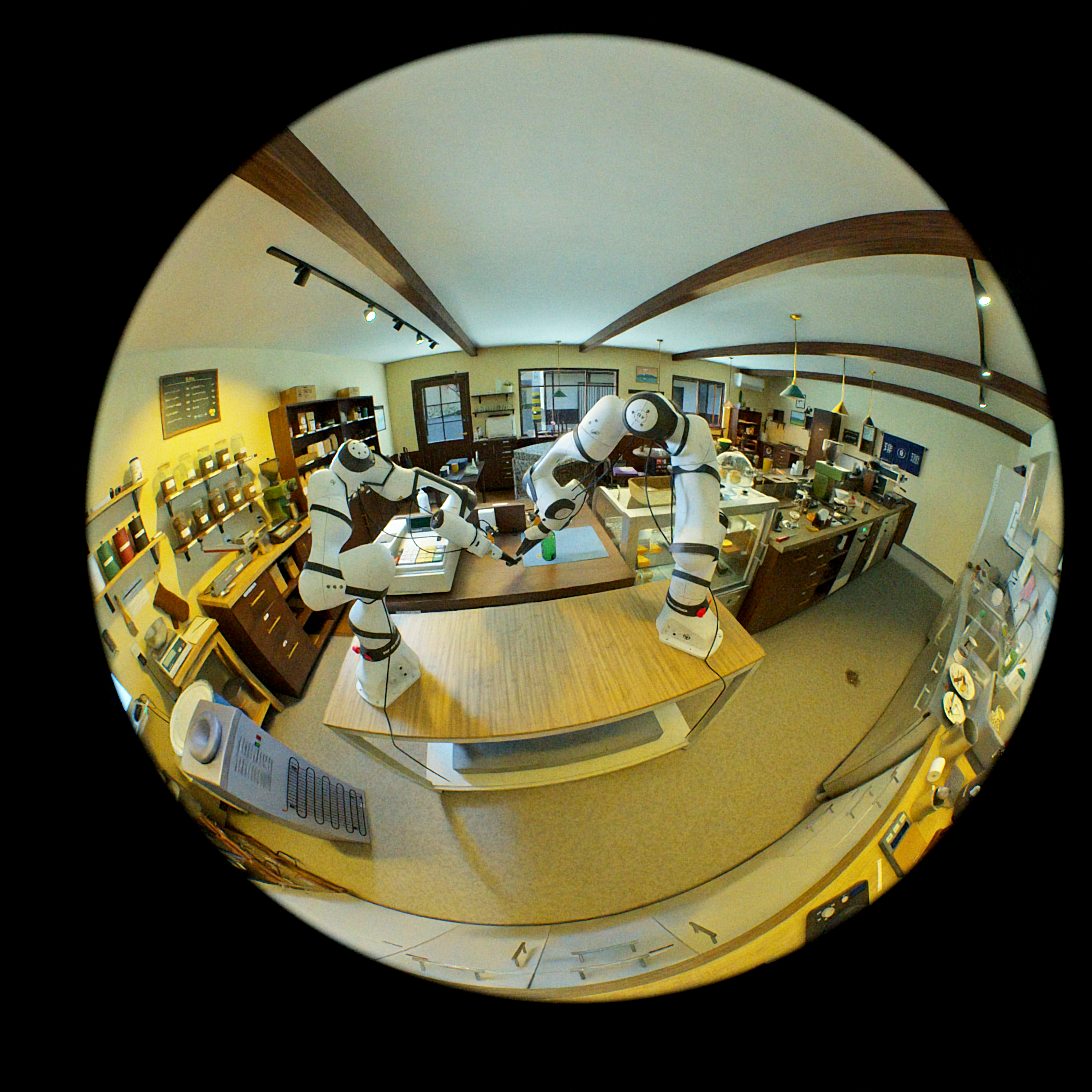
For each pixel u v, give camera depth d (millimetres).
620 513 1140
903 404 2013
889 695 792
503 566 1088
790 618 1761
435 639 738
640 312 1969
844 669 1170
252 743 231
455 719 508
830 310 991
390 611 881
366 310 1209
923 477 1900
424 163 244
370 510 2832
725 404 4124
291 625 1099
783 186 237
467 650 713
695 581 663
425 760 922
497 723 514
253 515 1158
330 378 2101
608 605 903
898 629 1240
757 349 2548
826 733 825
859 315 830
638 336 3248
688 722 1171
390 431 3939
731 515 1196
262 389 1106
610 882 412
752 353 2666
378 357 2891
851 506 1677
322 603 409
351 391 2356
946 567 1455
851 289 626
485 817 701
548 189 517
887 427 2460
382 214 424
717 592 1420
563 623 830
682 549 568
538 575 1037
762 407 5287
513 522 1323
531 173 414
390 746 938
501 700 574
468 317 2129
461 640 746
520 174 413
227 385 706
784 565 1331
